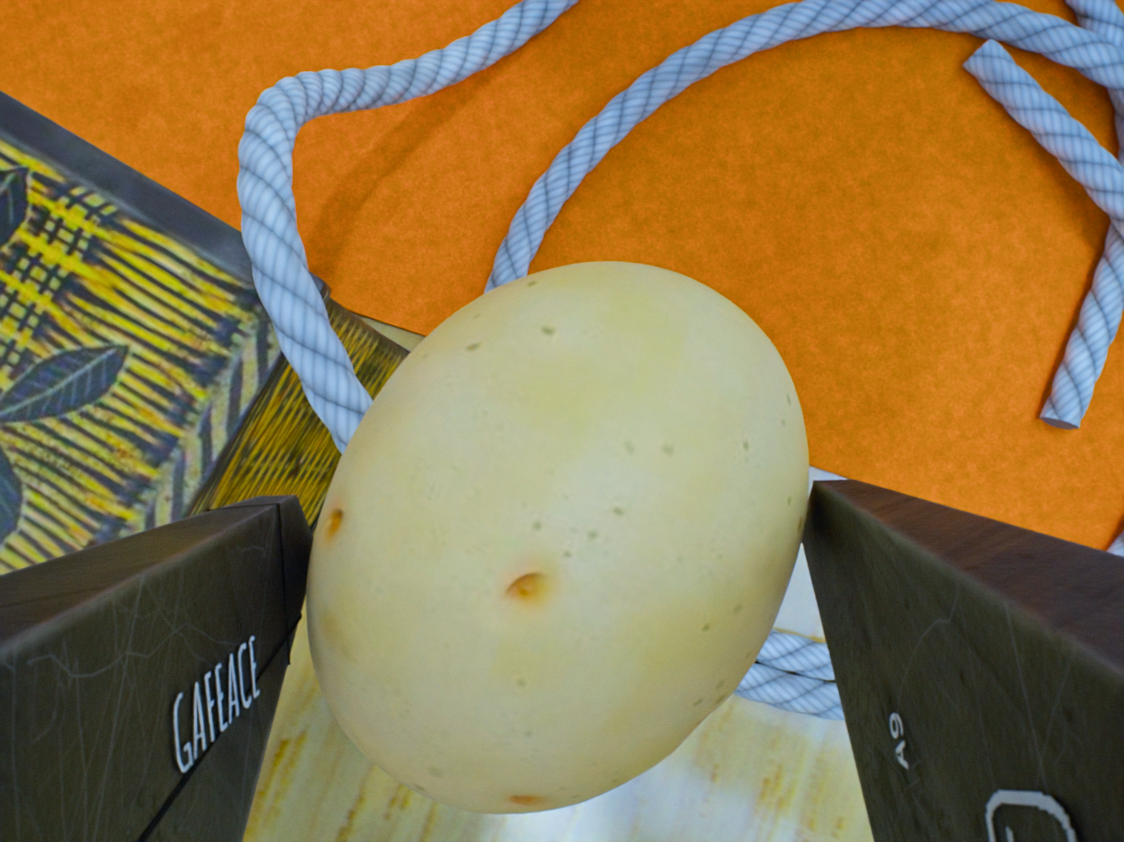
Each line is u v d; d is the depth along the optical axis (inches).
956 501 11.11
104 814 2.59
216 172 12.08
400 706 3.65
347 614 3.73
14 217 7.55
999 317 11.24
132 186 7.67
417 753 3.74
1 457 7.40
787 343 11.39
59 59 12.36
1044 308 11.21
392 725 3.72
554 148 11.79
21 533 7.37
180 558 3.13
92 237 7.50
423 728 3.65
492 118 11.88
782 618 11.26
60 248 7.50
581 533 3.41
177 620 3.09
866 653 3.45
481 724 3.56
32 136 7.77
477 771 3.71
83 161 7.72
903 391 11.25
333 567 3.84
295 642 11.65
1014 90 11.00
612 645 3.47
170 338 7.39
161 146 12.16
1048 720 2.04
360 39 12.09
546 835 11.26
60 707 2.40
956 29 11.31
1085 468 11.03
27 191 7.58
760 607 3.79
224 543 3.51
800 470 3.91
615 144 11.56
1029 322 11.21
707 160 11.64
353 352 9.44
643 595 3.46
